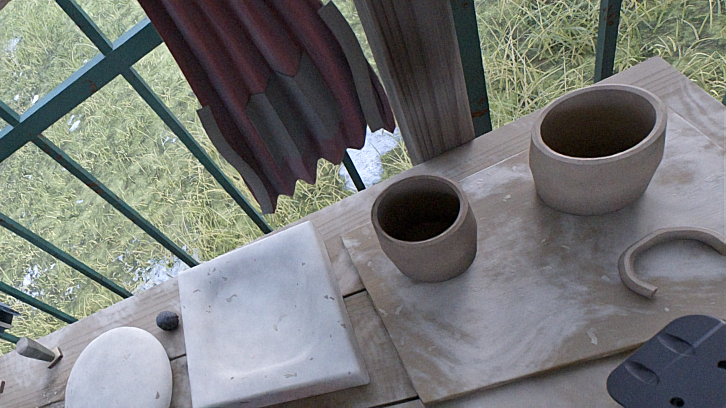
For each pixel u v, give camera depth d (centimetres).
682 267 38.3
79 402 66.3
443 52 44.7
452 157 54.7
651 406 18.9
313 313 53.0
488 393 43.4
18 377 85.4
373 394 49.2
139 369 63.0
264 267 60.1
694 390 18.0
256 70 39.7
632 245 39.7
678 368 18.7
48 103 64.9
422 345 47.3
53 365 80.6
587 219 43.5
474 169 52.6
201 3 35.2
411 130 52.5
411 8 40.9
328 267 54.9
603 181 38.5
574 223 44.0
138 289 192.3
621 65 122.7
